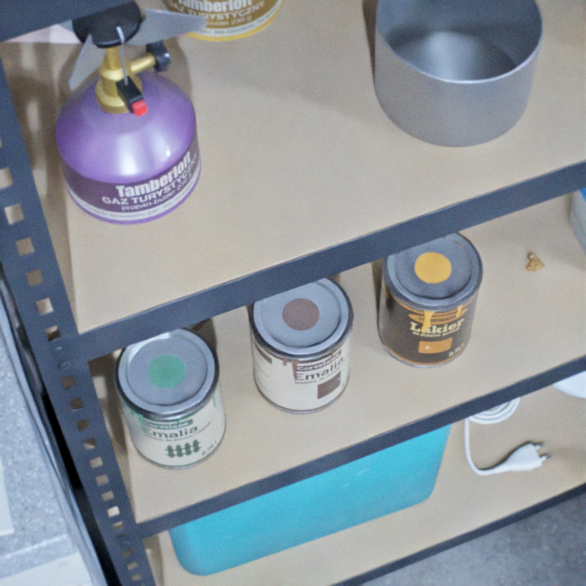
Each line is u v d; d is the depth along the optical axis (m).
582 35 1.132
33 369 1.830
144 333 1.017
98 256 1.018
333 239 1.024
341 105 1.092
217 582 1.712
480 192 1.046
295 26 1.137
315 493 1.593
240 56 1.120
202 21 0.889
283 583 1.711
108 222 1.031
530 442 1.810
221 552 1.654
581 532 1.877
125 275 1.009
